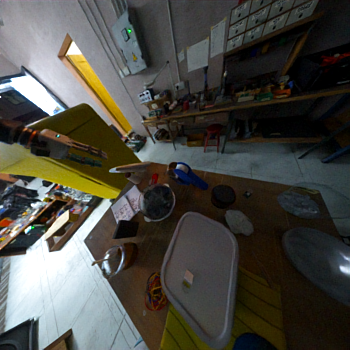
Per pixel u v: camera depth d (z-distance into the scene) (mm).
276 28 732
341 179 885
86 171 786
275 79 926
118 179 1109
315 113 1163
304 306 190
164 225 374
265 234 271
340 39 774
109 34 1329
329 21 738
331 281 194
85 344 742
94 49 1580
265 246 257
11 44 2210
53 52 1936
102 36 1393
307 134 983
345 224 715
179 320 225
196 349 197
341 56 690
